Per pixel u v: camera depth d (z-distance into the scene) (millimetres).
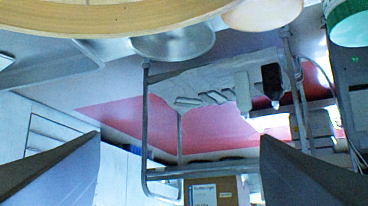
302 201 85
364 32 363
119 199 3663
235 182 1814
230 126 3572
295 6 325
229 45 2173
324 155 2577
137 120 3435
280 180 100
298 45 2165
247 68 1954
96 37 239
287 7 327
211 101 2342
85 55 592
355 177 79
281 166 99
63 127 3203
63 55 597
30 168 83
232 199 1787
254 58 1875
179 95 2302
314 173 81
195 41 497
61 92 2844
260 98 2916
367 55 1687
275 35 2068
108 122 3497
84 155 109
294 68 1960
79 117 3374
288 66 1785
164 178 1860
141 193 4024
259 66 1935
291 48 2198
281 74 1891
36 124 2946
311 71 2473
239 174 1700
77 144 107
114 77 2589
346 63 1712
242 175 1860
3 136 2662
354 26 353
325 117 2809
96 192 3391
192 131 3733
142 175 1906
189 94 2285
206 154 4608
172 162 5040
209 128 3637
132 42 476
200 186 1883
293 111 2899
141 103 3039
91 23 240
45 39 552
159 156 4729
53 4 244
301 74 2257
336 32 363
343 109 1734
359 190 71
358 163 1823
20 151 2762
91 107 3135
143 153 1956
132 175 3951
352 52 1721
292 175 91
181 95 2296
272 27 356
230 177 1835
